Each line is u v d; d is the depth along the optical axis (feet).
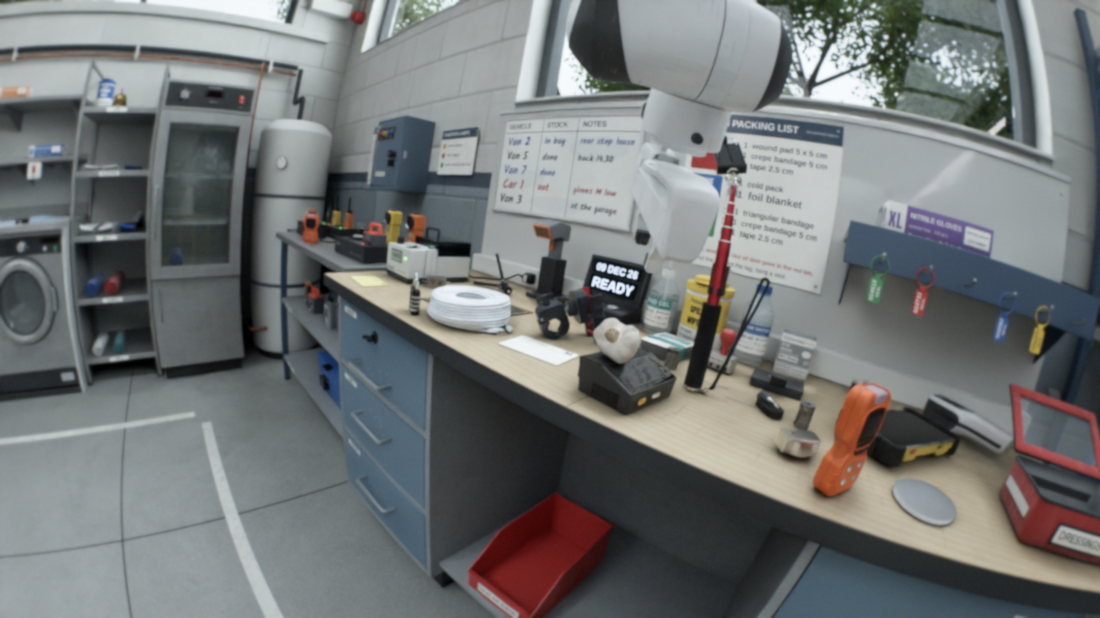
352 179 7.622
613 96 3.685
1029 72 1.291
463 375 2.818
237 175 5.507
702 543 3.281
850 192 2.370
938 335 1.991
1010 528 0.700
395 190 5.955
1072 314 0.919
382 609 2.807
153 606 1.661
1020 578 0.457
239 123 5.243
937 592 0.766
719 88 0.837
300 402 5.993
